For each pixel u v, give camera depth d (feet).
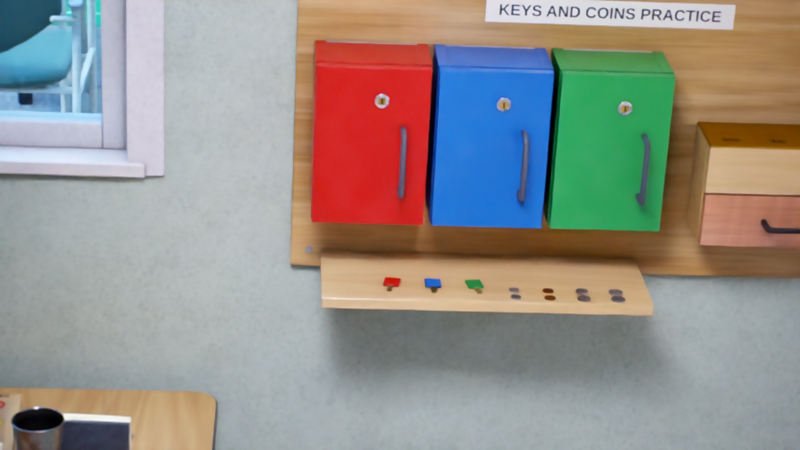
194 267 10.695
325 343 10.913
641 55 10.225
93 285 10.701
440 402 11.094
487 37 10.230
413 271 10.426
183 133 10.399
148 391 10.754
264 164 10.491
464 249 10.680
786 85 10.425
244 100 10.348
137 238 10.611
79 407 10.541
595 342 11.005
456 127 9.955
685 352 11.061
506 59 10.039
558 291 10.283
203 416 10.518
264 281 10.750
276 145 10.454
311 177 10.325
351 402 11.062
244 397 11.012
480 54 10.096
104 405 10.577
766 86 10.421
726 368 11.114
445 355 10.983
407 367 10.998
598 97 9.937
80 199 10.508
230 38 10.215
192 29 10.186
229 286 10.749
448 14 10.171
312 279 10.761
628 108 9.953
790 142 10.231
